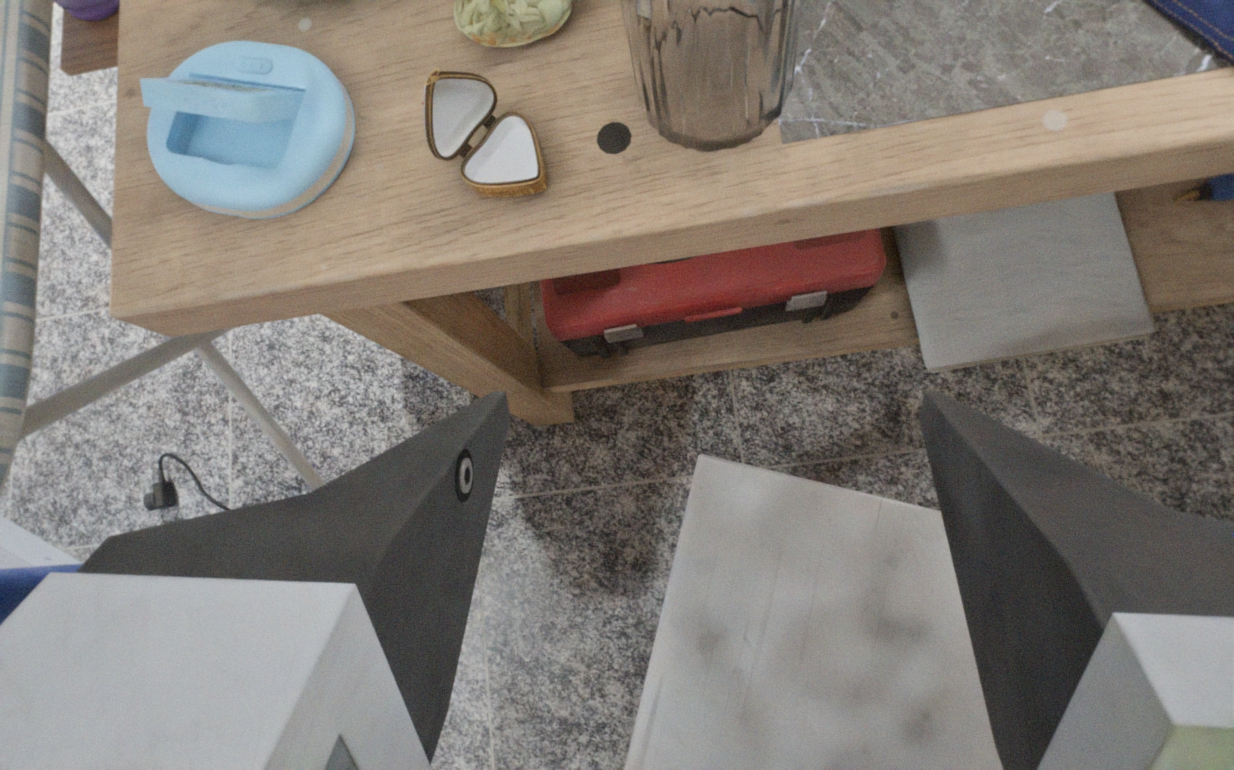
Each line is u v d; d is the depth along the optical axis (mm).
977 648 102
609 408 1260
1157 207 948
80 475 1393
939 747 346
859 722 353
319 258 401
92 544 1362
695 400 1240
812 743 354
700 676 368
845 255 817
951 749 345
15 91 485
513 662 1205
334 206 406
